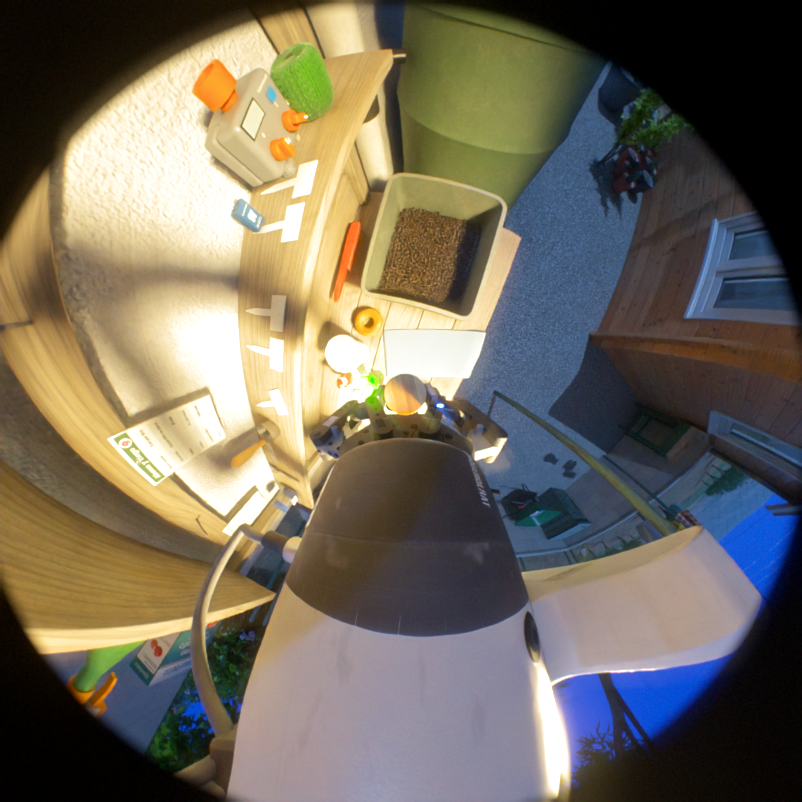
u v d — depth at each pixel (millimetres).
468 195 147
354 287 391
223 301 144
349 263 311
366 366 529
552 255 542
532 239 532
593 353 802
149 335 65
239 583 172
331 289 377
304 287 152
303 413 542
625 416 920
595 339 713
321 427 96
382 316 431
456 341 430
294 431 290
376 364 519
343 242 293
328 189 76
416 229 265
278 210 87
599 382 900
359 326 429
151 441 84
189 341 120
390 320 435
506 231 214
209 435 180
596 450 1295
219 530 205
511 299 848
